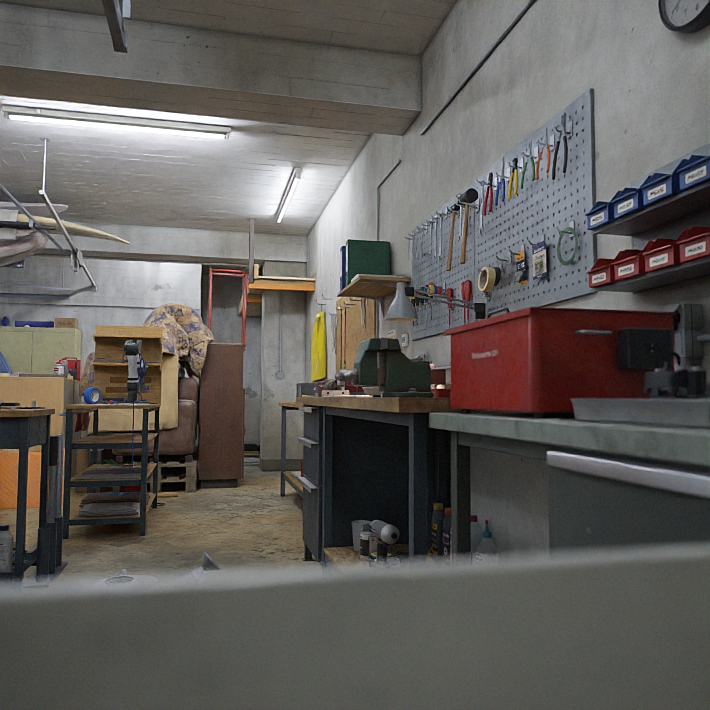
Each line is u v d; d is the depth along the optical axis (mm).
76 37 3362
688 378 1087
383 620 225
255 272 7169
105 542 3973
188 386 6235
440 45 3478
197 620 211
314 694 218
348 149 5213
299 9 3332
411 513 1755
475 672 231
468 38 3100
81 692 202
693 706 250
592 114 2070
